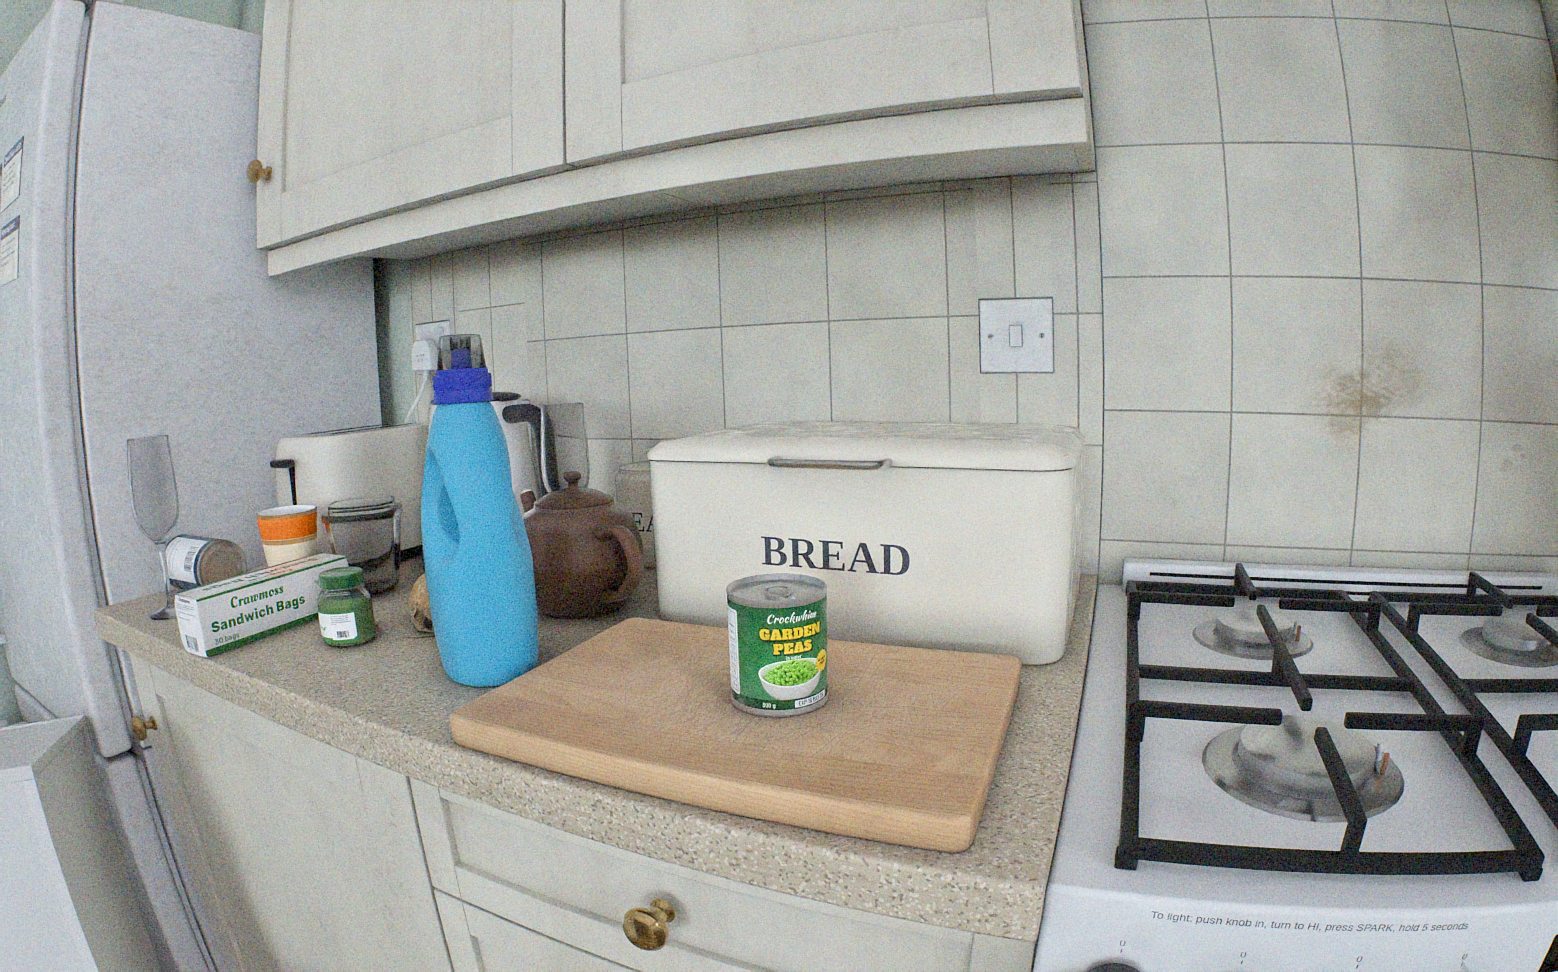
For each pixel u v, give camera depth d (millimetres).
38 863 573
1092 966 359
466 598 608
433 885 627
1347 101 685
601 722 519
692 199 990
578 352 1169
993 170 847
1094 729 533
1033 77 571
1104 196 827
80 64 778
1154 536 860
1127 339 842
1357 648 614
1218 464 817
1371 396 728
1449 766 395
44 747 671
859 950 456
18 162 784
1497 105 598
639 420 1139
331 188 940
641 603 866
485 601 610
